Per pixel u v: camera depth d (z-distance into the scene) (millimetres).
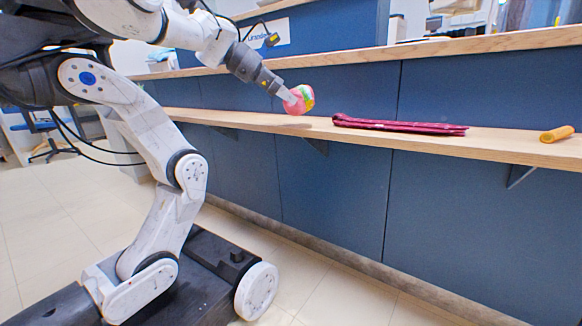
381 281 985
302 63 824
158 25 405
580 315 618
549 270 625
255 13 891
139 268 684
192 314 717
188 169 729
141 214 1599
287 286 989
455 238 742
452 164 678
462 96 612
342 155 886
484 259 712
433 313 847
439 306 862
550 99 521
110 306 606
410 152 736
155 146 680
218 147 1364
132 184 2087
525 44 496
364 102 770
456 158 667
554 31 467
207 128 1366
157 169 730
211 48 593
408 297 911
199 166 760
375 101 748
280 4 818
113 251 1258
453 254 763
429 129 555
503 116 577
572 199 553
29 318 537
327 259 1120
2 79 429
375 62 709
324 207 1029
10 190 2111
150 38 415
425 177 734
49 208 1752
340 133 637
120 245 1302
